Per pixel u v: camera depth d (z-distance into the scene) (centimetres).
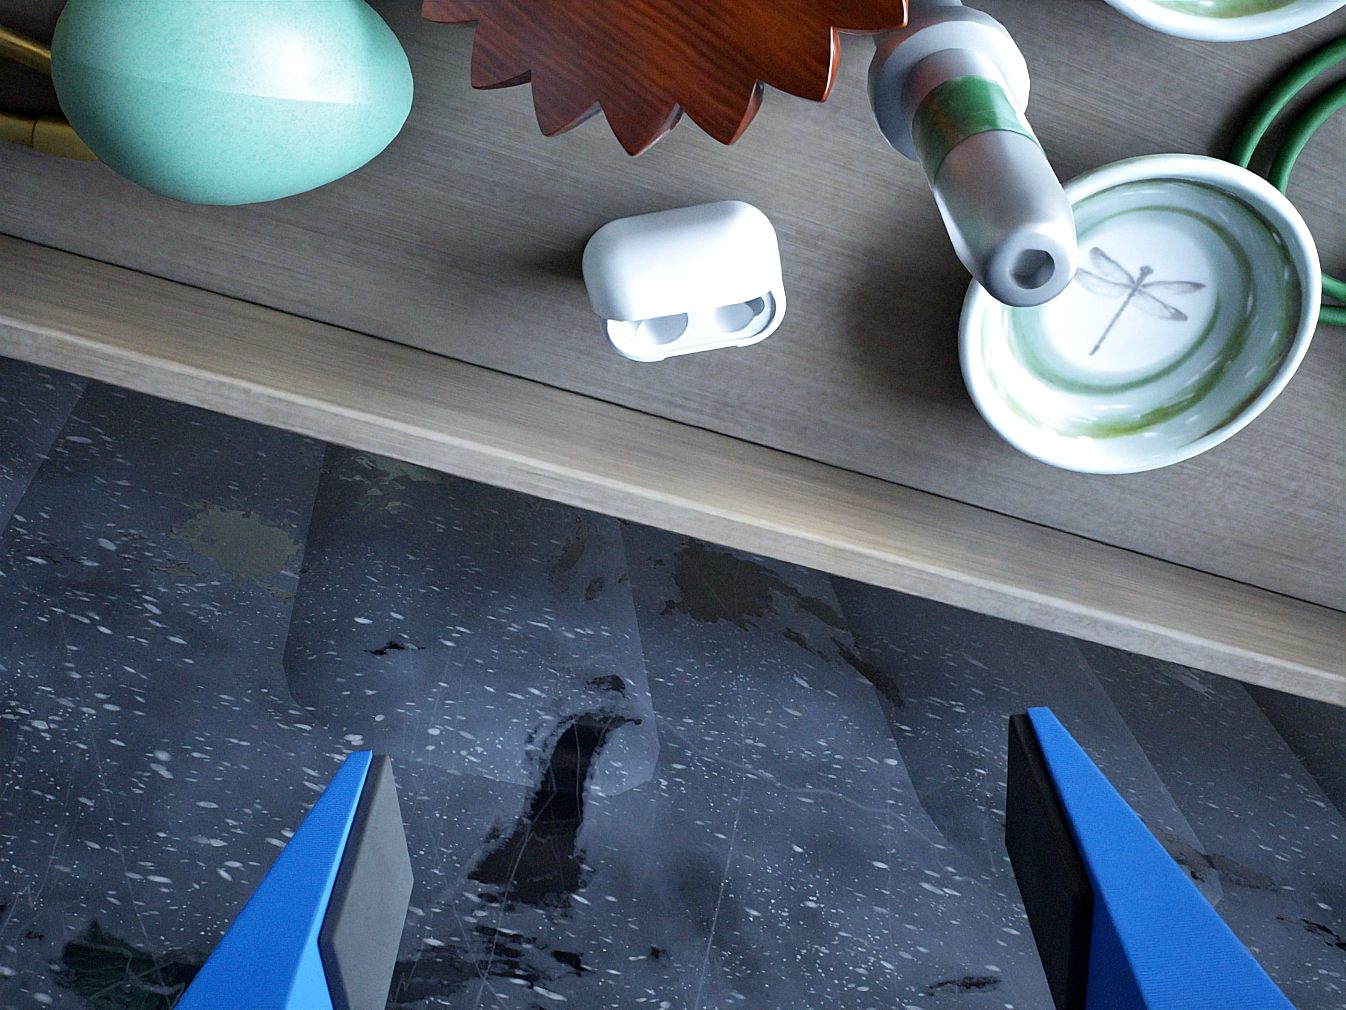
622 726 41.2
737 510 41.3
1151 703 55.6
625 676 43.8
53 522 40.7
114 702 35.0
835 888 38.7
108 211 38.2
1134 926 13.4
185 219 38.5
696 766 41.5
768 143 38.2
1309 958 43.5
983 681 51.4
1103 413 42.5
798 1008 34.1
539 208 39.0
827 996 34.8
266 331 39.6
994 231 25.5
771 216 39.5
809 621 51.7
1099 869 14.2
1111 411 42.5
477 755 38.1
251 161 31.7
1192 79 37.6
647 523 41.1
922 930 38.4
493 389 41.4
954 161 27.4
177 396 37.7
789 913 37.1
